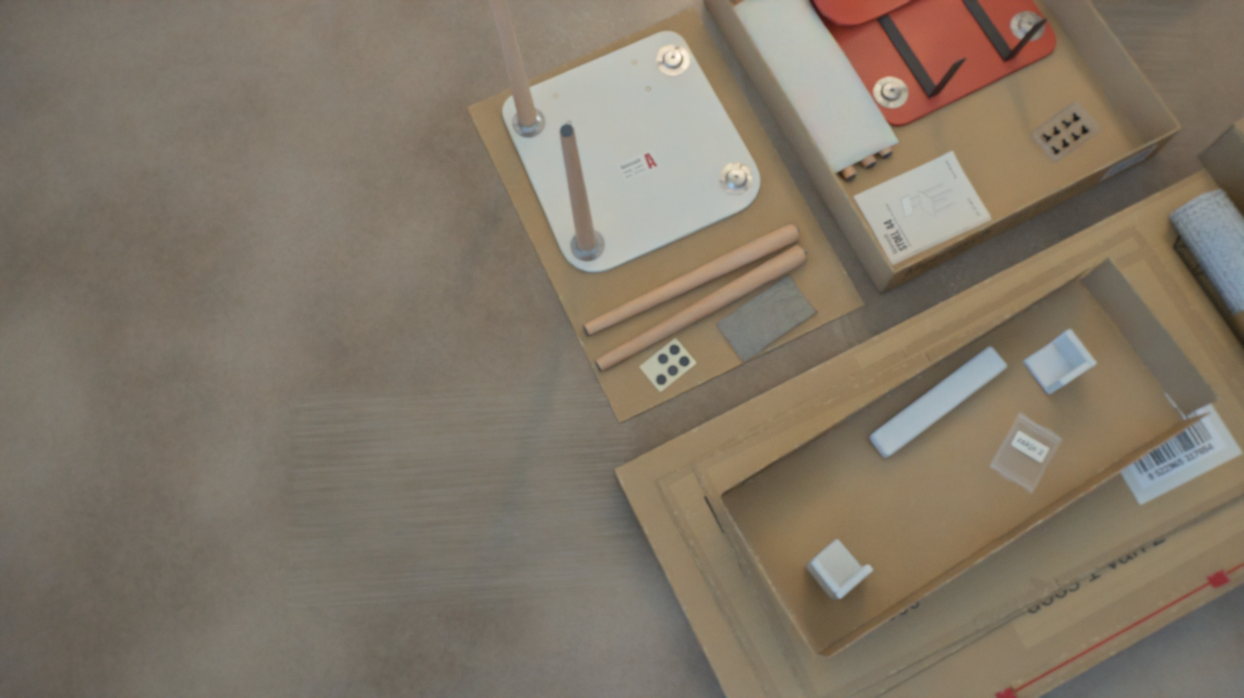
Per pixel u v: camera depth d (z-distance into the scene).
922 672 1.638
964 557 1.666
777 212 1.928
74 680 1.739
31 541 1.807
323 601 1.762
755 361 1.854
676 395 1.838
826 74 1.969
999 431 1.720
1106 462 1.700
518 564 1.769
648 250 1.903
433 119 2.009
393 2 2.085
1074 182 1.812
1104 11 2.027
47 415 1.869
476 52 2.047
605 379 1.850
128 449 1.847
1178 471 1.696
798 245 1.908
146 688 1.732
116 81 2.056
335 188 1.975
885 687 1.626
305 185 1.979
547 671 1.719
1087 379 1.740
